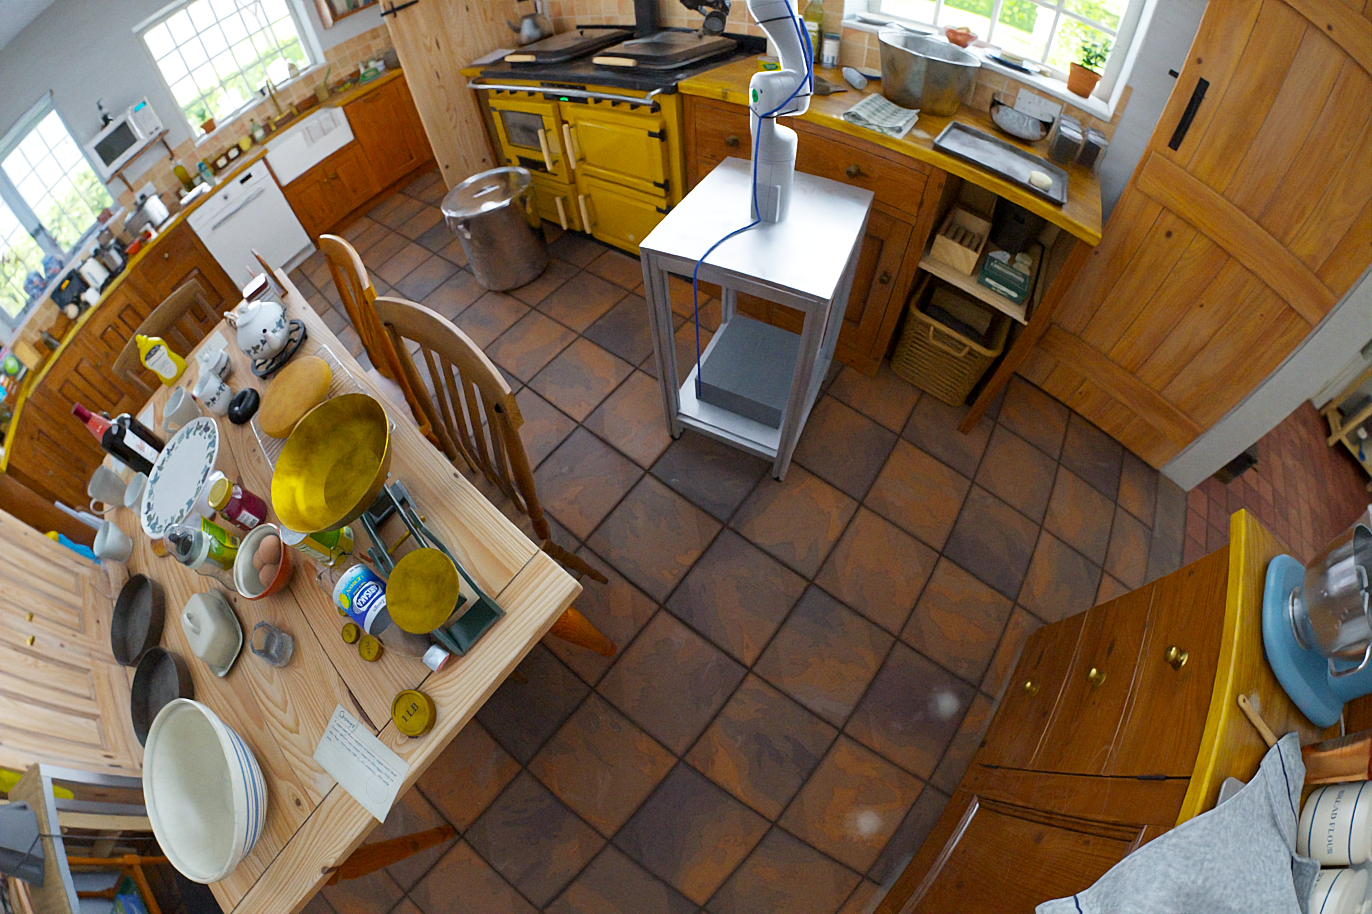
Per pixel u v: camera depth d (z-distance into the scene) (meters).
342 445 0.574
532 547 0.626
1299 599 0.314
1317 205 0.433
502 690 1.197
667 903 0.881
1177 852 0.249
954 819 0.825
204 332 2.037
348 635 0.550
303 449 0.541
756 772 1.065
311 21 1.784
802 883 0.891
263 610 0.572
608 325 1.887
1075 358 1.405
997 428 1.555
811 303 0.865
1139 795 0.397
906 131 0.975
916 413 1.605
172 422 0.814
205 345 0.960
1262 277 0.685
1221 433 1.090
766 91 0.711
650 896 0.892
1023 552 1.311
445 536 0.637
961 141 0.969
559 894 0.892
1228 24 0.362
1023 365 1.623
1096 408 1.477
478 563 0.615
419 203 2.661
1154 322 1.088
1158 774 0.389
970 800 0.828
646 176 1.531
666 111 1.301
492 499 1.011
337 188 2.381
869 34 1.172
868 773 1.035
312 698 0.506
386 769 0.463
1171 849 0.259
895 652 1.201
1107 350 1.296
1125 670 0.621
